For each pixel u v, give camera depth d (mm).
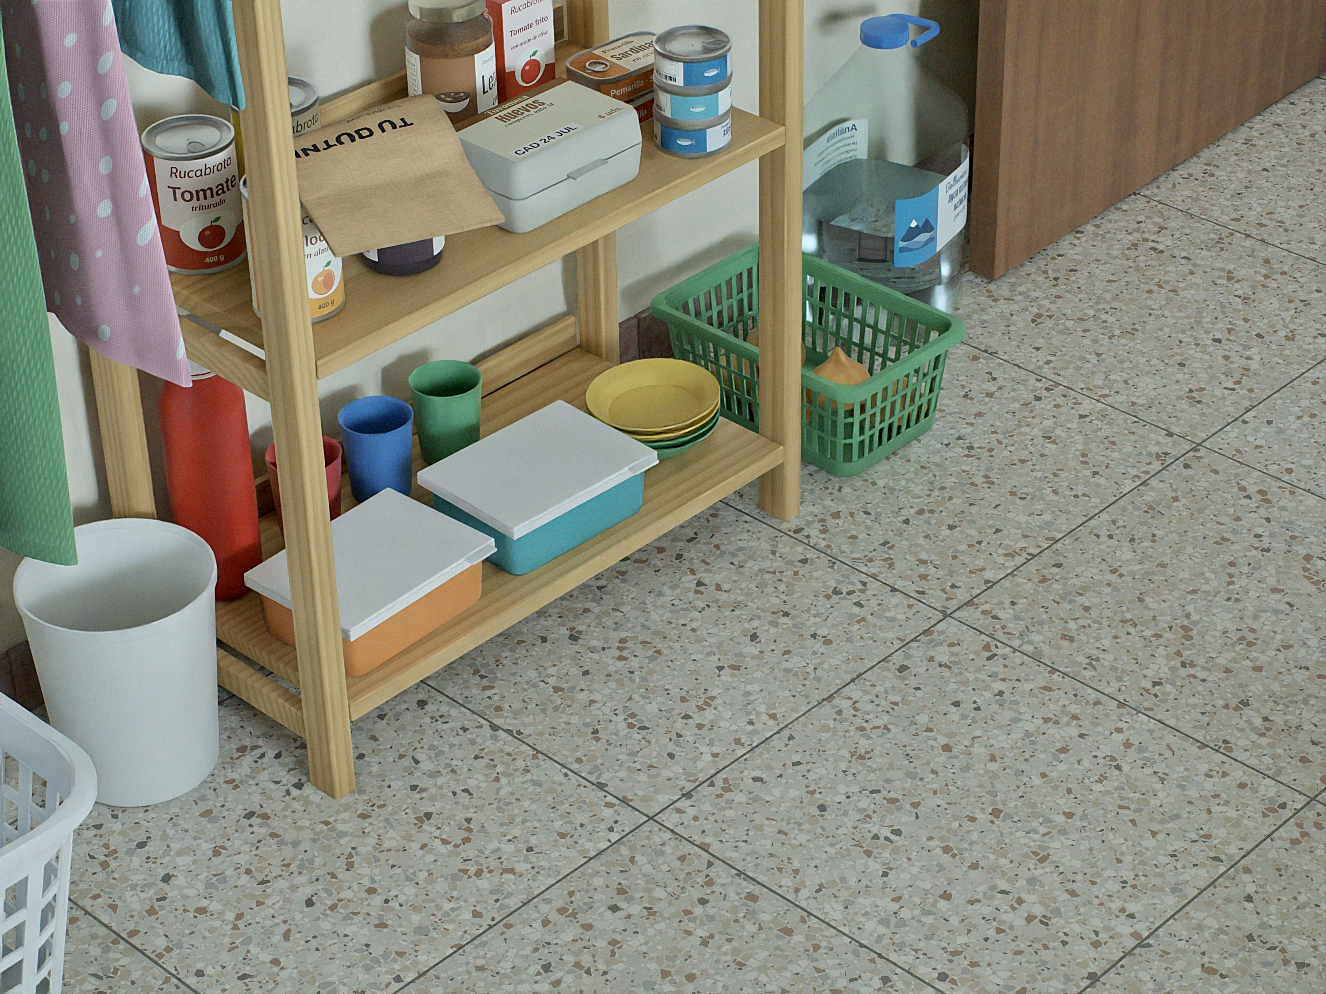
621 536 2759
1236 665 2726
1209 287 3305
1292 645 2750
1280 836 2525
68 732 2549
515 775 2613
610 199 2584
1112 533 2907
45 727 2240
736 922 2448
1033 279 3328
